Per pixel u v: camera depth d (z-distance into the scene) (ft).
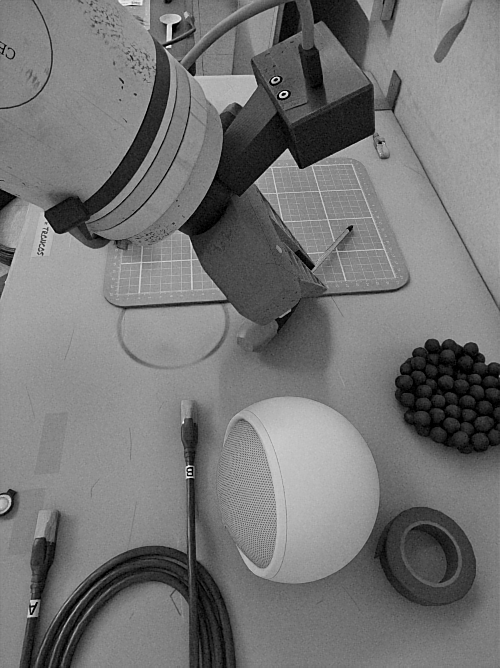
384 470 1.053
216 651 0.830
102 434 1.095
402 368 1.165
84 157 0.592
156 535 0.962
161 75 0.627
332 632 0.865
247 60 3.204
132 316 1.311
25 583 0.905
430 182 1.736
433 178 1.711
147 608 0.883
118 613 0.878
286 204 1.605
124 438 1.090
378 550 0.925
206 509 0.995
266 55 0.805
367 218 1.567
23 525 0.970
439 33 1.192
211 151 0.727
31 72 0.500
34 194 0.638
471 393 1.107
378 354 1.245
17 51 0.482
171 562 0.918
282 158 1.791
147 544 0.951
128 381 1.183
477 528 0.980
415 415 1.067
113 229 0.733
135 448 1.075
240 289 0.890
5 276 5.077
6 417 1.117
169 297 1.341
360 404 1.153
